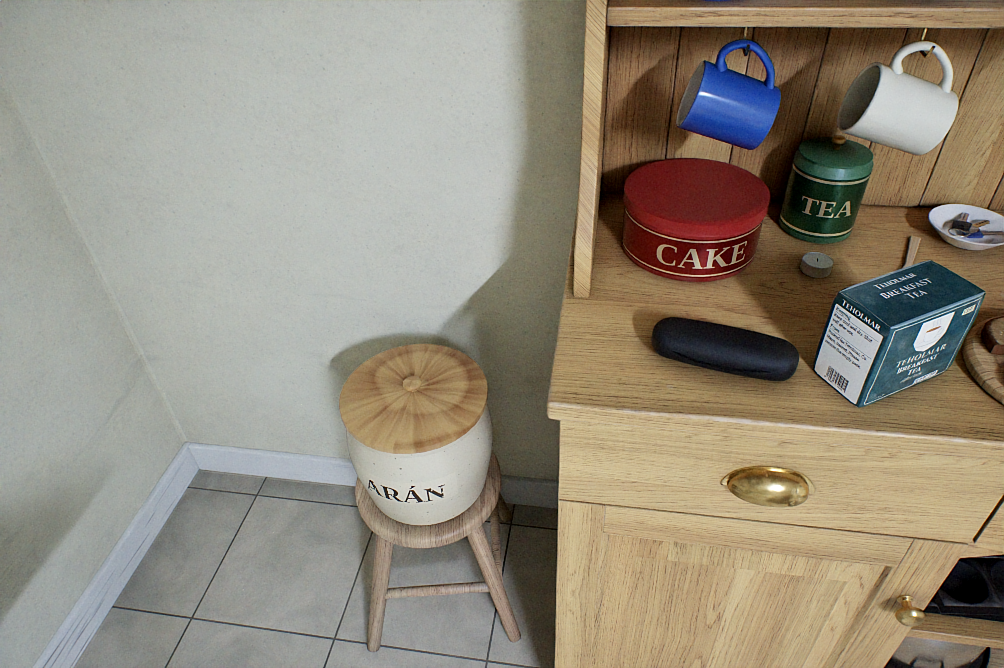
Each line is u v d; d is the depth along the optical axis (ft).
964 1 2.261
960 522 2.543
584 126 2.617
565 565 3.148
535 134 3.554
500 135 3.588
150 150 3.994
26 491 4.209
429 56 3.383
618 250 3.167
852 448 2.391
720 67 2.520
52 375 4.345
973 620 3.209
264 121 3.756
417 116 3.594
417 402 3.742
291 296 4.549
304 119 3.709
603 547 3.018
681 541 2.892
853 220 3.110
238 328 4.823
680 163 3.192
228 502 5.667
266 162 3.920
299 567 5.172
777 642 3.287
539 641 4.663
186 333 4.941
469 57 3.355
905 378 2.346
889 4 2.267
